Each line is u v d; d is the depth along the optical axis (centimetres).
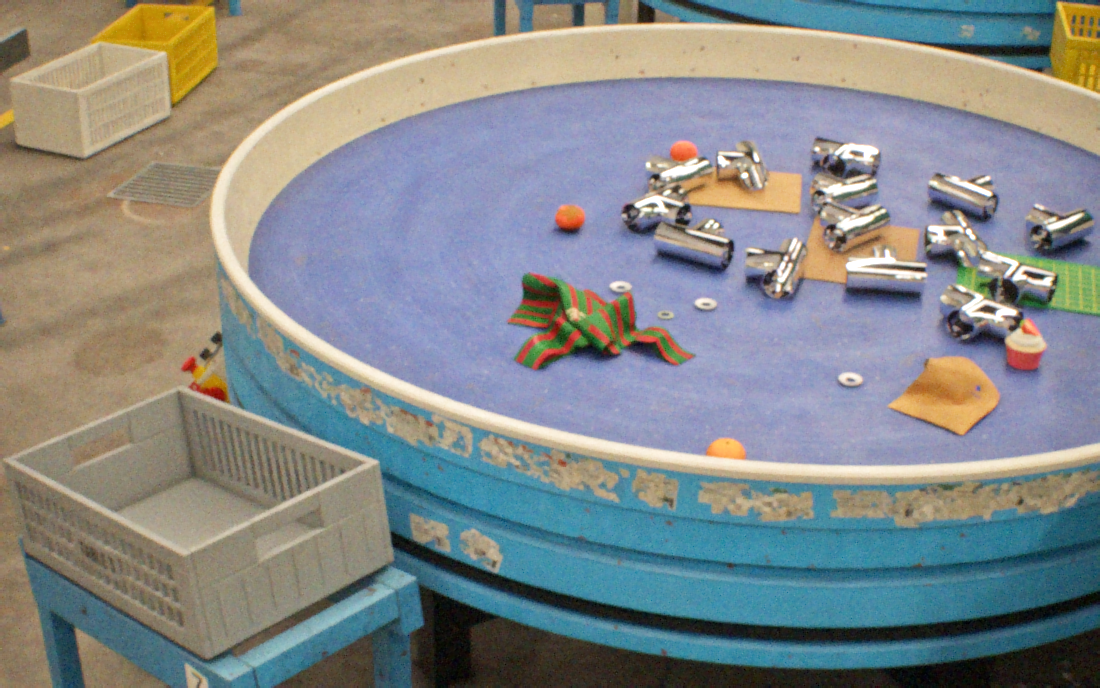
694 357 270.1
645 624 233.5
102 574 224.2
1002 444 246.8
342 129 355.0
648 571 228.4
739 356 270.7
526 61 389.4
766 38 399.2
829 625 228.6
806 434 248.6
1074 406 257.8
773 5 495.8
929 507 219.5
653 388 260.5
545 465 225.8
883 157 355.1
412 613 228.0
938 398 258.1
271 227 314.1
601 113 375.6
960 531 222.5
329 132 351.1
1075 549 232.1
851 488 217.3
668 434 247.8
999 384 263.9
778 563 223.9
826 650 231.0
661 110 378.4
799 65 399.5
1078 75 405.3
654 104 382.1
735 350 272.6
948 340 277.5
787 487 217.7
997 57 486.9
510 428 225.5
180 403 256.8
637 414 253.0
